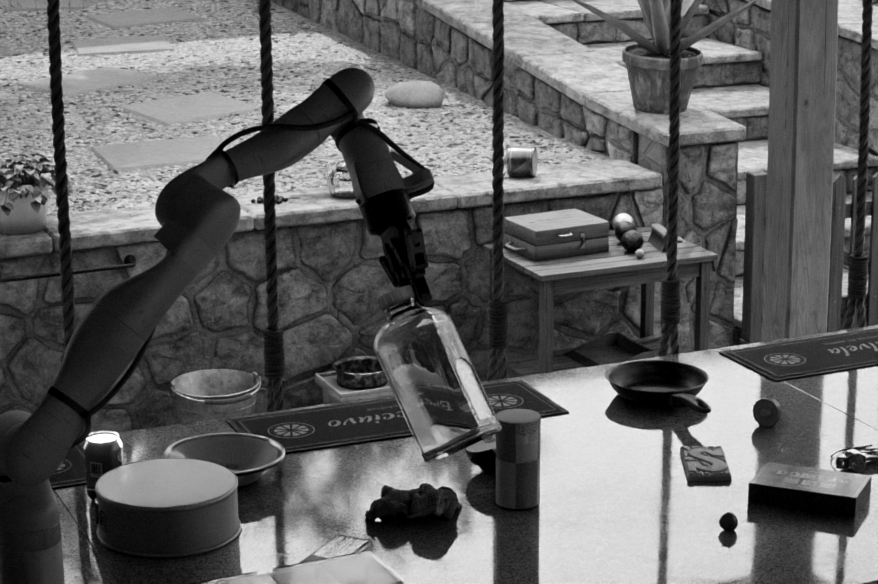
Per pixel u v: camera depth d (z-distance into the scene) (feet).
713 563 10.549
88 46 31.157
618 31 31.364
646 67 23.475
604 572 10.462
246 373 21.140
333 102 9.946
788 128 18.225
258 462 11.940
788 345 14.212
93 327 9.380
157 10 34.247
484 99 27.515
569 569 10.507
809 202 18.398
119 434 12.581
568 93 25.023
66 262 12.893
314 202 21.766
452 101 27.579
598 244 21.784
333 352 22.015
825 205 18.476
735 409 12.938
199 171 9.668
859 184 15.184
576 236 21.632
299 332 21.811
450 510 11.148
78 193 22.786
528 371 21.945
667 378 13.465
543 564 10.575
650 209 23.165
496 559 10.647
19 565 9.456
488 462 11.701
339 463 12.066
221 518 10.814
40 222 20.610
